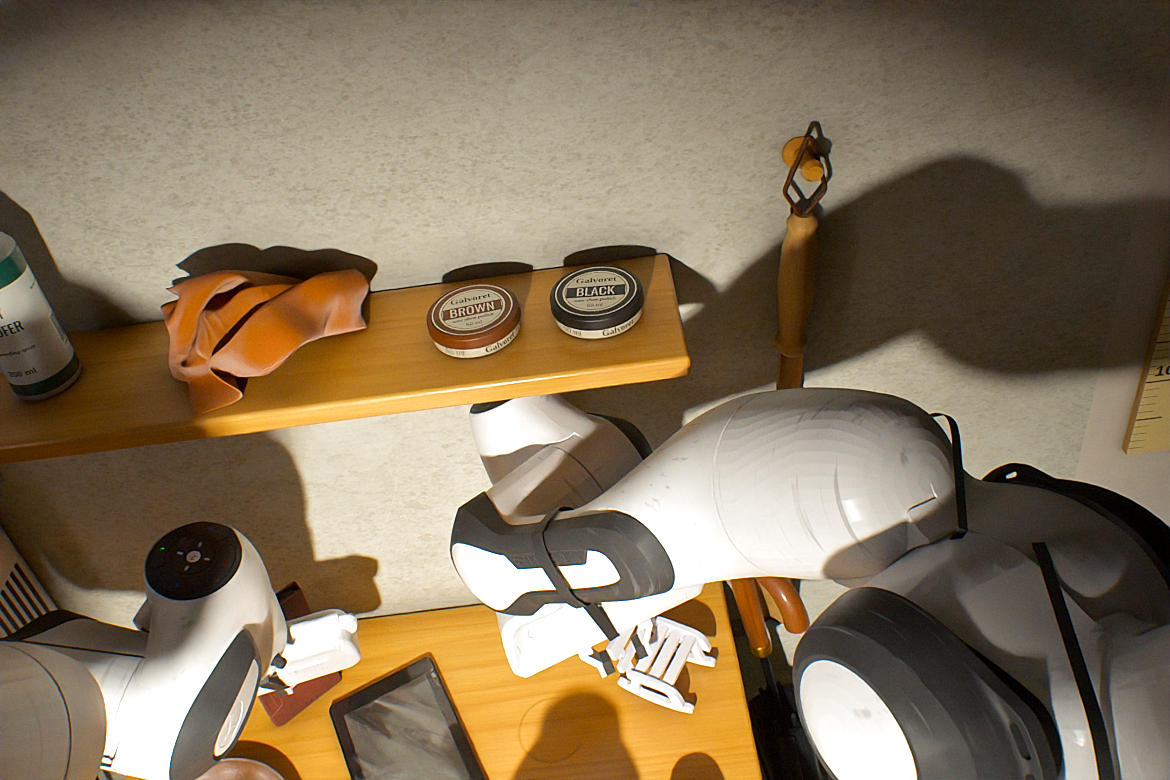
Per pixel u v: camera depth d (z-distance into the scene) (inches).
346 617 36.13
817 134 31.74
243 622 30.27
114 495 39.40
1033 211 33.82
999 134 32.06
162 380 31.71
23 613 40.11
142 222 32.38
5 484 38.78
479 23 29.11
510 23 29.16
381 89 30.14
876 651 16.58
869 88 30.91
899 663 16.30
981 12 29.67
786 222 32.28
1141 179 33.29
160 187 31.68
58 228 32.36
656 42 29.71
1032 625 16.81
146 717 27.71
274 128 30.71
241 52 29.27
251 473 39.08
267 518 40.57
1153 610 18.05
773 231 33.77
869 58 30.33
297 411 29.81
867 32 29.85
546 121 31.02
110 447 30.26
